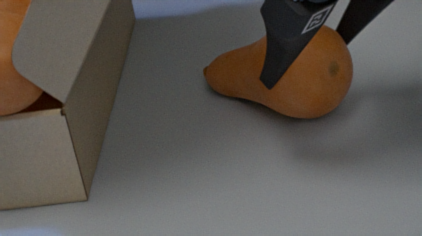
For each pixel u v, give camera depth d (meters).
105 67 0.867
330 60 0.780
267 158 0.779
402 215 0.699
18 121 0.743
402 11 0.933
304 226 0.706
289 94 0.778
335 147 0.777
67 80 0.729
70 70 0.725
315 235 0.697
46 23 0.693
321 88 0.779
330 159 0.765
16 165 0.759
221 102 0.855
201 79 0.891
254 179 0.760
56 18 0.694
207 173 0.776
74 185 0.765
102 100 0.846
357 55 0.882
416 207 0.704
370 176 0.740
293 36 0.696
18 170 0.761
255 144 0.797
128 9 0.977
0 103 0.723
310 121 0.811
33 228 0.754
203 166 0.784
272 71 0.764
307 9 0.685
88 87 0.809
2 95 0.719
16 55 0.699
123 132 0.842
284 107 0.787
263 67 0.772
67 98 0.739
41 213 0.768
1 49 0.714
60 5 0.689
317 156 0.771
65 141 0.748
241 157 0.786
